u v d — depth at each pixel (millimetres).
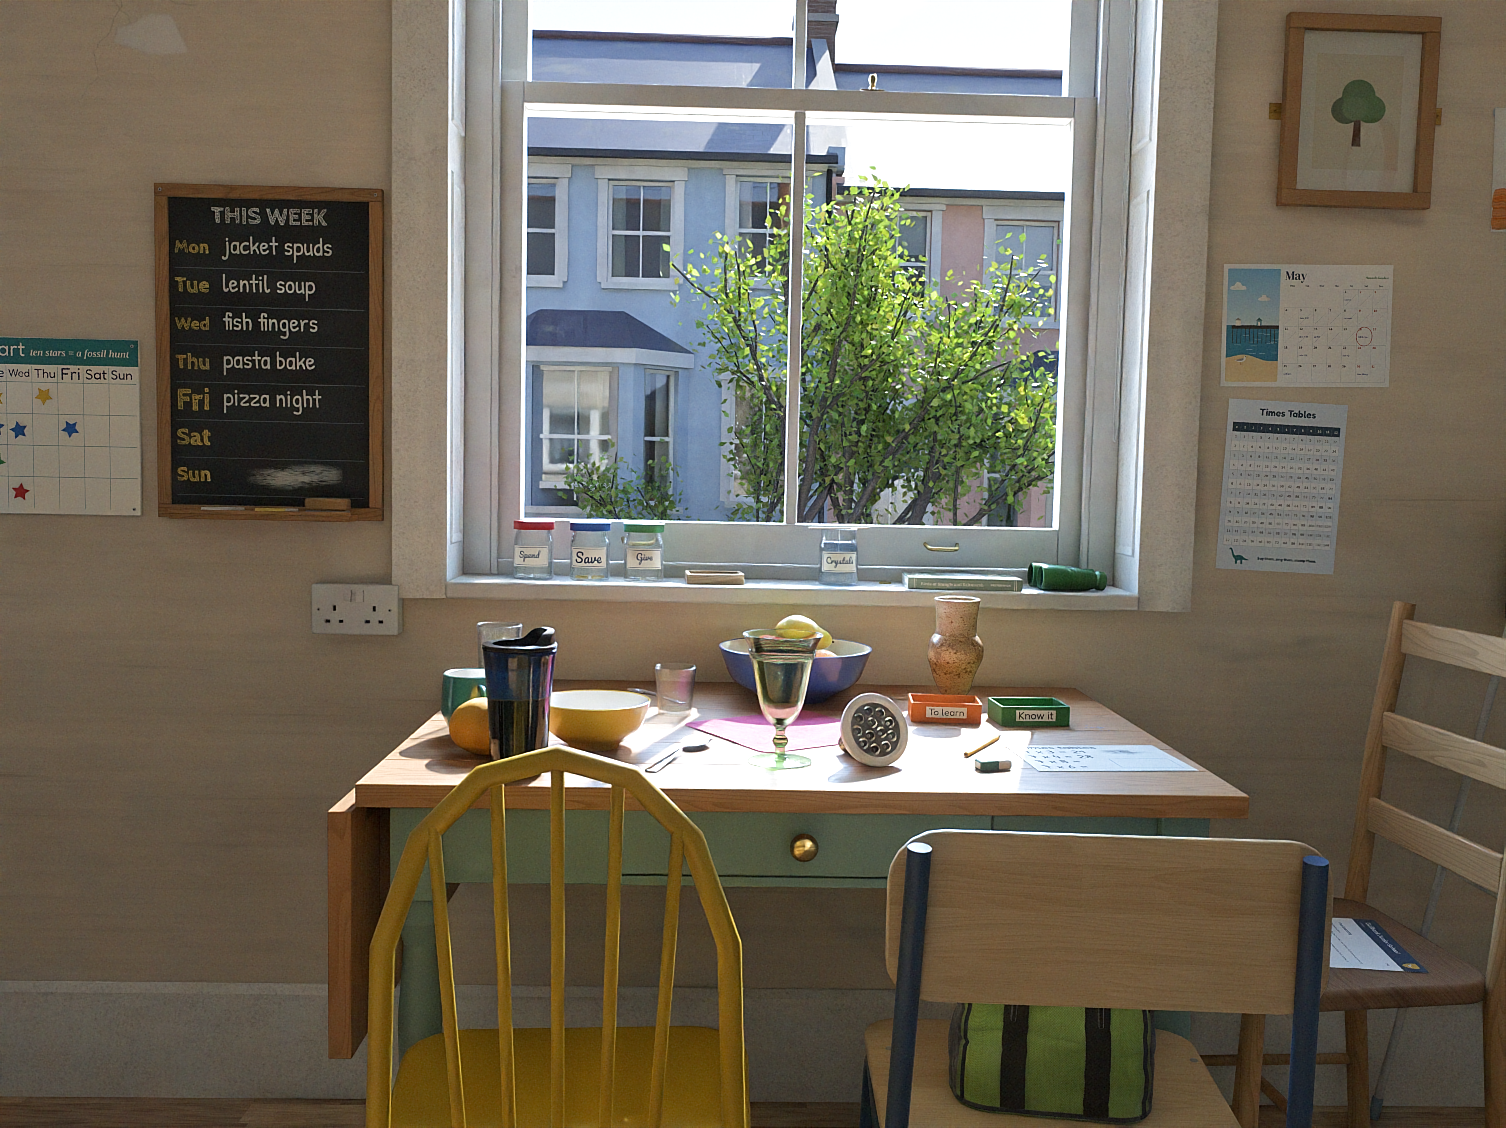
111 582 2208
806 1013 2276
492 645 1518
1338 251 2222
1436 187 2219
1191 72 2170
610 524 2262
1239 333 2226
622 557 2371
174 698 2225
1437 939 2317
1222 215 2212
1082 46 2375
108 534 2202
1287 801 2291
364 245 2170
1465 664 1901
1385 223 2221
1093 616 2257
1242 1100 1717
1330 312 2228
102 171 2158
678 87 2312
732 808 1502
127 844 2241
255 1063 2253
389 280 2183
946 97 2326
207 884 2250
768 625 2243
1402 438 2249
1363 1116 2115
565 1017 2263
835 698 2107
